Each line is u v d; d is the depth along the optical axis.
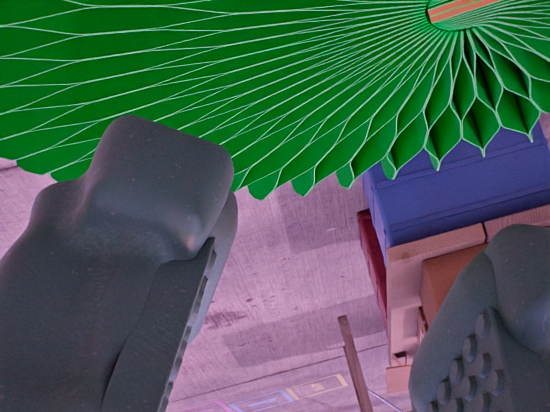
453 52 0.314
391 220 3.107
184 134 0.153
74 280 0.143
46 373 0.135
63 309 0.140
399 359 4.200
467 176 3.121
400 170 3.140
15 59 0.263
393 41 0.289
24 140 0.299
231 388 6.307
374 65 0.300
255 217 3.897
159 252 0.147
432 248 3.013
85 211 0.147
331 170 0.363
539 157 3.118
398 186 3.129
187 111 0.305
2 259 0.146
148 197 0.146
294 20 0.268
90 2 0.240
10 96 0.274
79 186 0.153
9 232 3.487
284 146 0.346
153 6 0.246
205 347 5.345
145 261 0.146
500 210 3.090
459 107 0.348
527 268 0.154
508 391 0.148
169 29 0.257
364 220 4.087
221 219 0.153
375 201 3.158
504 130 3.145
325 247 4.394
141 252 0.147
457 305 0.161
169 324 0.141
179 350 0.144
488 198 3.101
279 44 0.277
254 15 0.266
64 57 0.258
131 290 0.142
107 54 0.261
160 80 0.279
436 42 0.297
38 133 0.298
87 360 0.136
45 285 0.142
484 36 0.304
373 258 4.053
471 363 0.160
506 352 0.152
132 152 0.148
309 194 3.821
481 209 3.095
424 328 3.512
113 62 0.271
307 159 0.355
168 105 0.297
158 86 0.289
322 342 5.832
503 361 0.151
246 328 5.211
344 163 0.359
